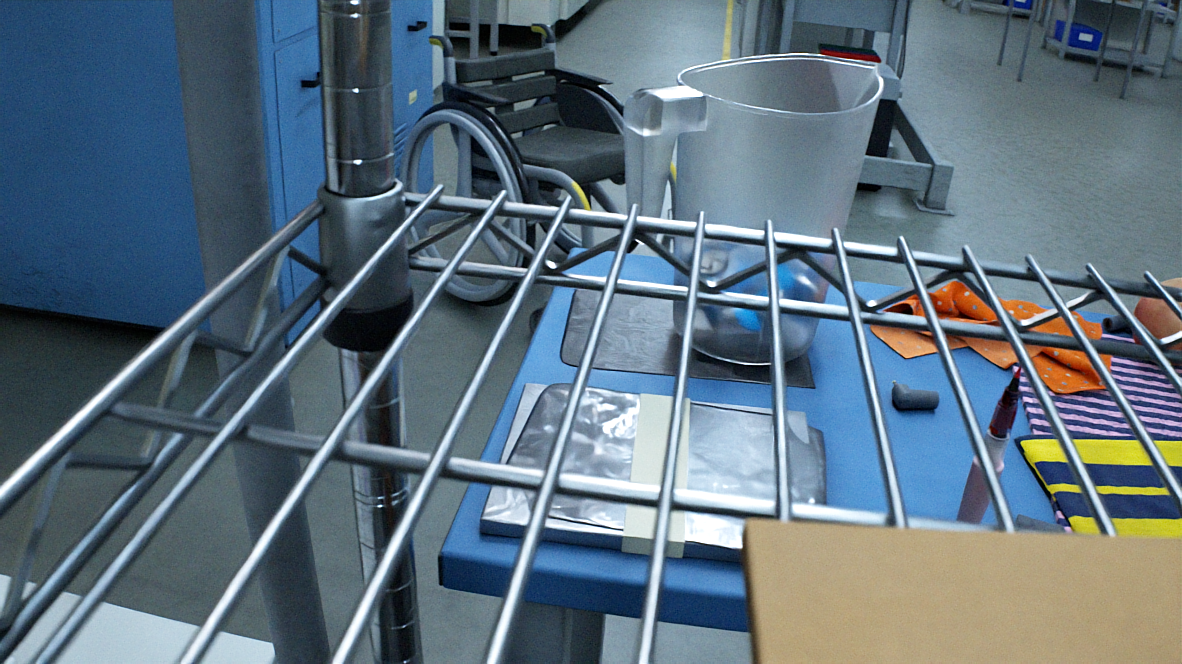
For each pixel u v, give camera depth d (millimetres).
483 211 336
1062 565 161
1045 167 4419
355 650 146
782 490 190
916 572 158
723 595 494
